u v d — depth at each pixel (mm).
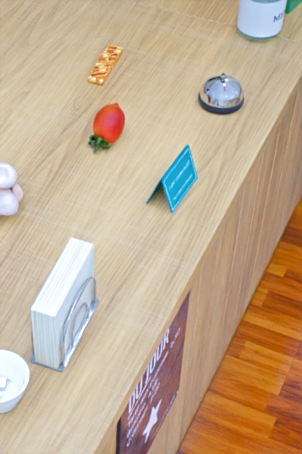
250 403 2460
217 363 2411
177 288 1528
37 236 1617
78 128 1793
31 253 1592
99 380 1420
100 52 1943
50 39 1980
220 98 1778
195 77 1876
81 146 1760
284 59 1900
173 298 1515
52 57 1940
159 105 1826
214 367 2388
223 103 1781
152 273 1551
